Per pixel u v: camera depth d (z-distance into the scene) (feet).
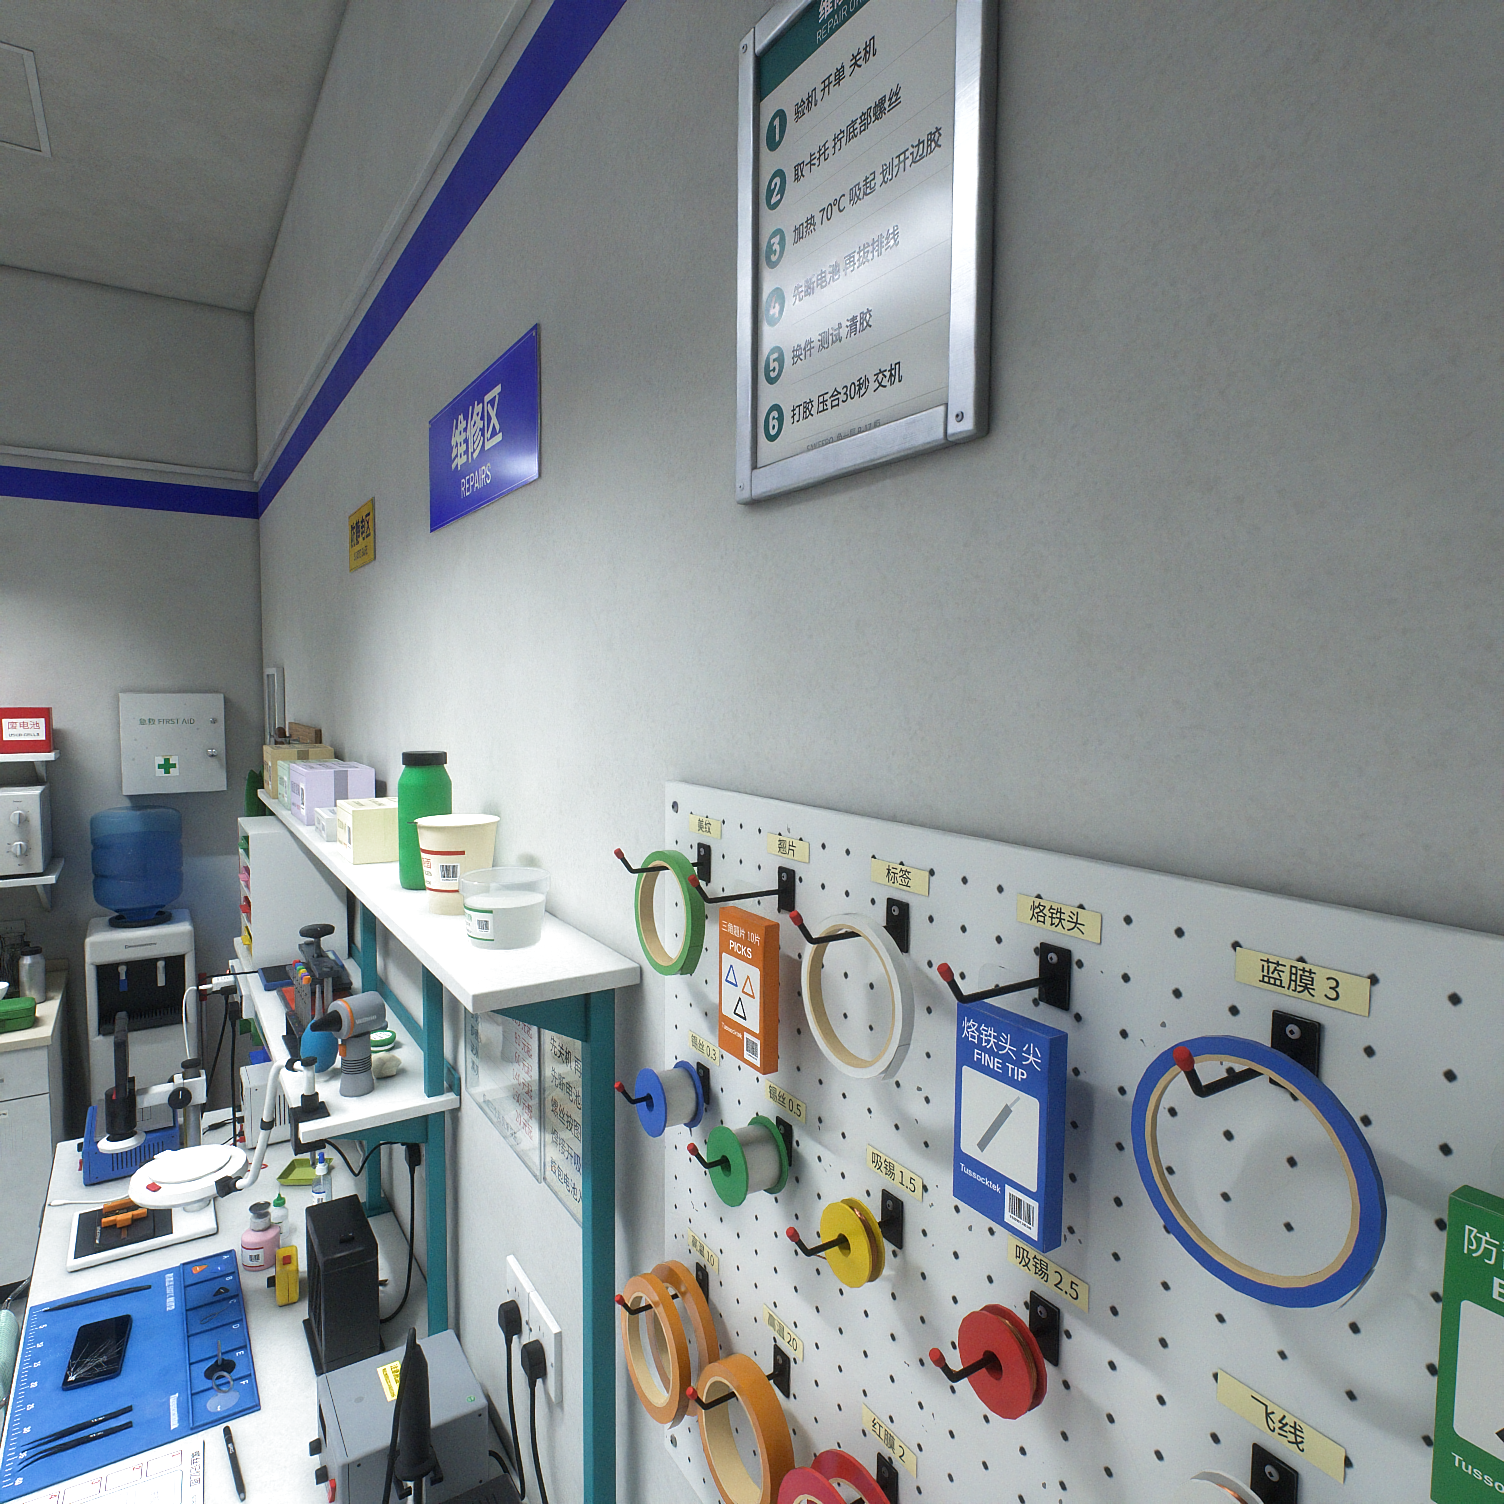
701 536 2.517
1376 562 1.145
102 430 10.839
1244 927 1.249
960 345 1.652
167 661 11.320
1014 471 1.613
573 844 3.341
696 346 2.510
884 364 1.848
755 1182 2.062
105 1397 4.476
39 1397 4.471
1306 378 1.207
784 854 2.146
